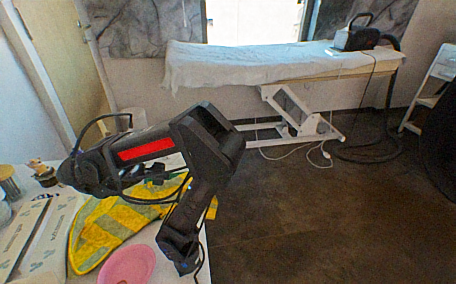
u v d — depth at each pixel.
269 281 1.305
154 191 0.753
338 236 1.536
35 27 1.139
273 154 2.221
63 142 1.281
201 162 0.359
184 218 0.474
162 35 2.053
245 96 2.518
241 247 1.451
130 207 0.706
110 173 0.461
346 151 2.288
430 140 2.020
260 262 1.382
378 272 1.375
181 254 0.541
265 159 2.158
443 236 1.584
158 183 0.630
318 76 1.802
